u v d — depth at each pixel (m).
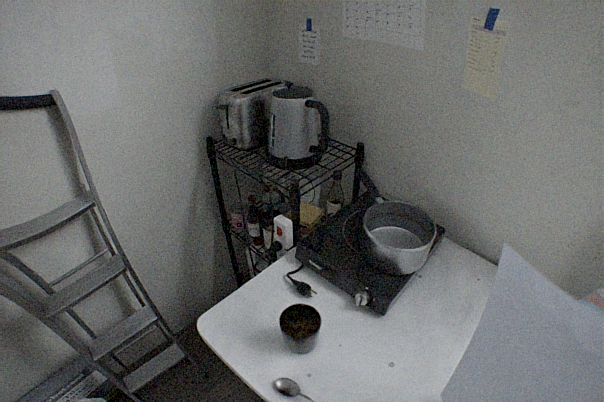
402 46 0.755
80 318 0.822
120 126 0.804
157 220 1.075
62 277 0.739
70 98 0.633
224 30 0.923
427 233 0.760
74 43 0.591
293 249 0.875
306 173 1.188
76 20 0.578
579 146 0.532
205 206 1.238
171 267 1.218
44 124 0.612
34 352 0.825
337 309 0.717
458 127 0.766
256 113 0.949
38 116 0.598
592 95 0.486
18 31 0.537
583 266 0.629
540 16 0.484
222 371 1.248
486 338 0.378
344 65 0.925
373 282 0.701
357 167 1.046
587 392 0.227
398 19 0.711
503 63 0.573
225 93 0.948
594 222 0.573
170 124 0.954
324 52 0.949
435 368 0.571
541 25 0.488
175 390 1.127
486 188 0.784
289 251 0.870
